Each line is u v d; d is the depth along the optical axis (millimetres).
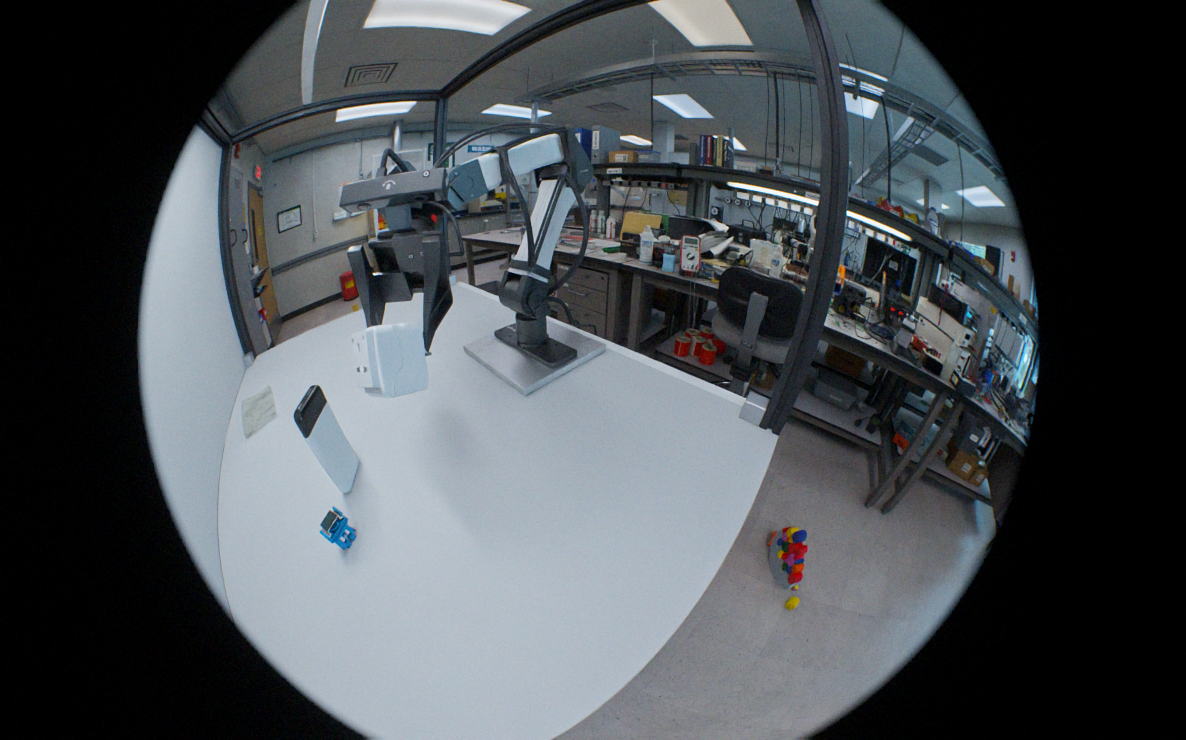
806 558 768
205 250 198
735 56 1083
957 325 500
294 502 218
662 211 5043
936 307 656
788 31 743
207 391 197
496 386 516
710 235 1704
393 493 292
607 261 1503
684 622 655
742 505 300
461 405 463
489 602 196
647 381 543
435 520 273
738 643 523
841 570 638
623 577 232
